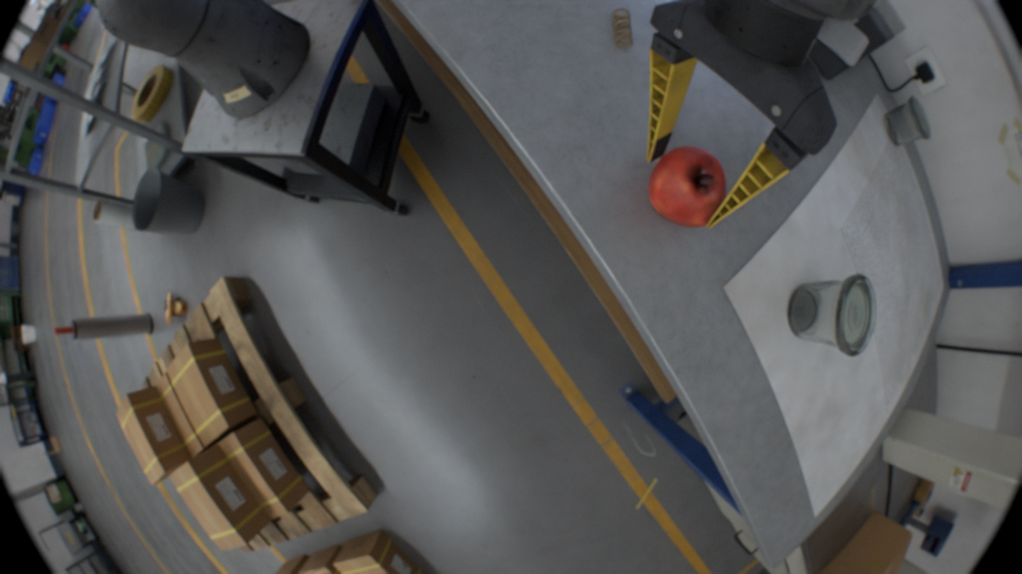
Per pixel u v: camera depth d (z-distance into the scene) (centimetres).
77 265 105.1
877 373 29.4
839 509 33.1
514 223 110.4
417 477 105.6
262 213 109.4
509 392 107.7
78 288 104.3
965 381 25.8
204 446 76.6
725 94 30.9
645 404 96.3
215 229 108.8
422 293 108.9
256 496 74.9
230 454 75.5
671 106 21.7
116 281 106.1
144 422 61.4
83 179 51.7
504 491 105.8
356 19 50.4
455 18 30.8
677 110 22.6
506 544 104.4
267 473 78.8
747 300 29.6
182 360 76.8
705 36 13.5
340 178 64.0
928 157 29.9
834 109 31.4
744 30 10.3
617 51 30.9
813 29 8.3
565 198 30.0
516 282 109.5
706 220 25.5
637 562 104.2
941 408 35.6
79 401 98.7
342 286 108.6
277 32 40.7
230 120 48.2
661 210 27.1
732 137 30.6
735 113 30.8
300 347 107.2
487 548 104.2
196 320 94.0
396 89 86.9
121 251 107.0
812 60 31.7
